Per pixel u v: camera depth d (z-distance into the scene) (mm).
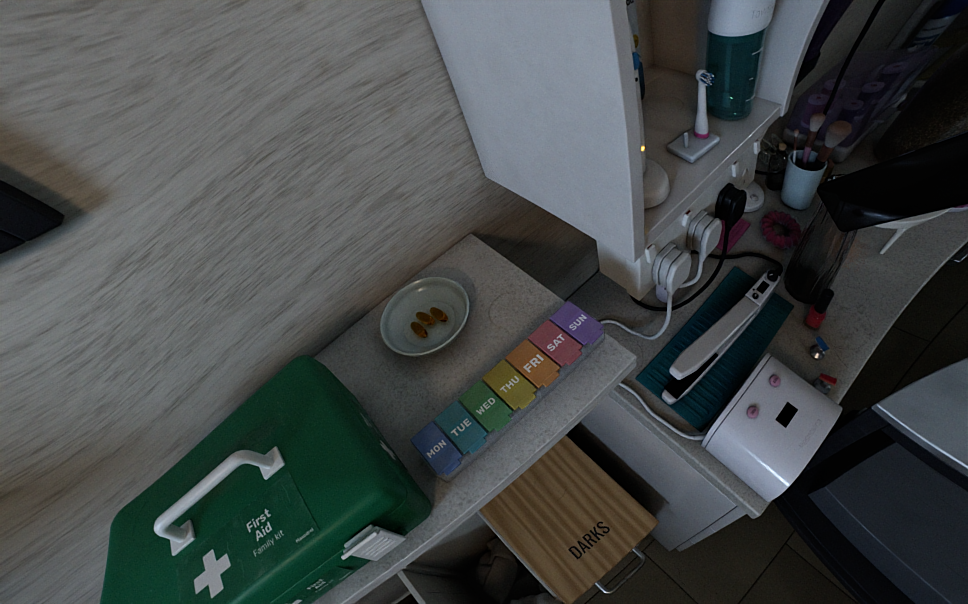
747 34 328
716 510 553
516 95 317
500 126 371
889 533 723
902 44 1224
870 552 757
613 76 226
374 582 307
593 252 695
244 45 254
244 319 382
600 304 690
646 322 649
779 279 581
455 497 334
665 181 355
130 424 347
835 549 797
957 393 489
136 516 294
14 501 323
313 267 404
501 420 337
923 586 693
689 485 585
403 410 393
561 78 263
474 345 414
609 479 772
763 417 445
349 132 351
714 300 631
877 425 518
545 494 789
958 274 1280
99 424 328
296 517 263
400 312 451
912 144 640
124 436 349
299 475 282
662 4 438
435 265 489
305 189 356
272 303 395
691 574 1019
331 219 389
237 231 334
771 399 453
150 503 298
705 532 690
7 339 260
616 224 335
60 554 376
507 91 322
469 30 295
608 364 367
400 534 298
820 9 333
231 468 264
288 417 314
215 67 250
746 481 462
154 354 332
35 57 206
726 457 474
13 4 197
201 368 374
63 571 389
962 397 486
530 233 575
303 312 424
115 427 339
